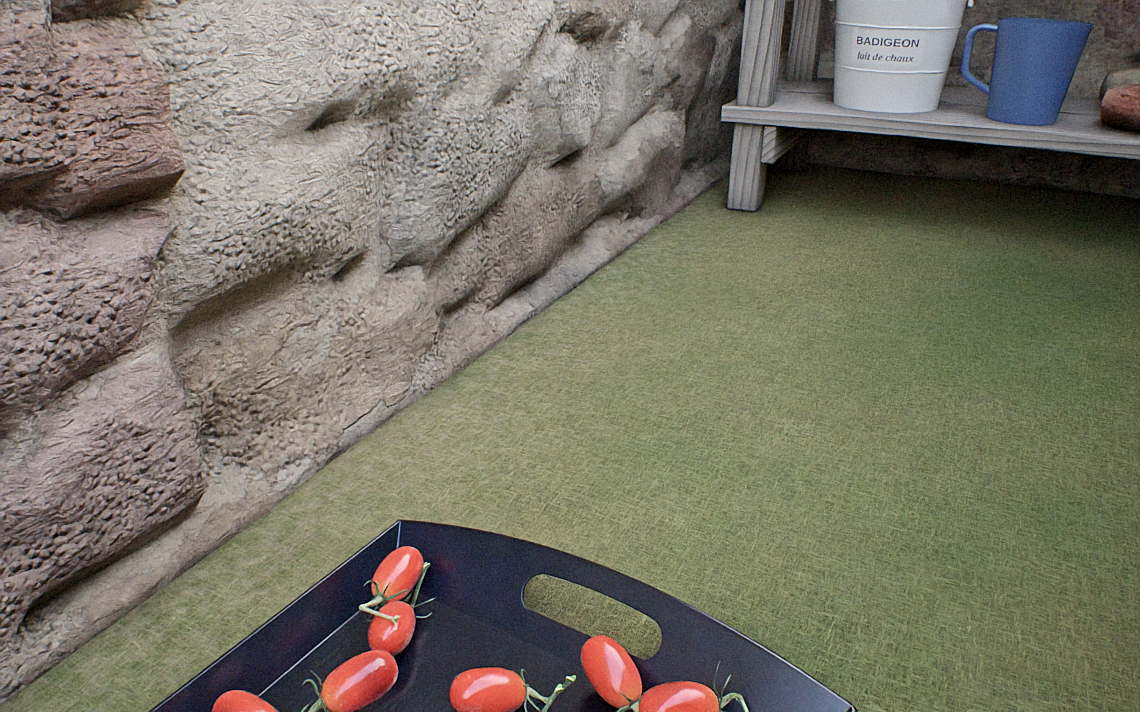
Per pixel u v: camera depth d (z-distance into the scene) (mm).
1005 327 1018
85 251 524
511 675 496
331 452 751
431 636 557
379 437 791
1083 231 1353
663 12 1286
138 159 536
